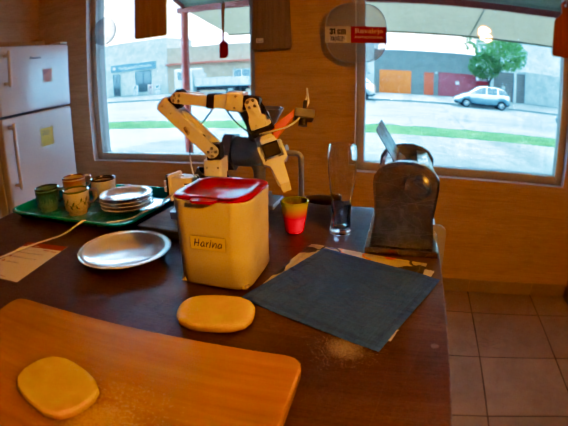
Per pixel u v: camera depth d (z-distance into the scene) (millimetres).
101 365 384
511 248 2169
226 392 359
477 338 1870
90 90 2626
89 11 2463
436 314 499
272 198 937
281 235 761
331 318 497
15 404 310
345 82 2161
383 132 702
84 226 809
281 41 2131
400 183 633
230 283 564
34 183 2046
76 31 2496
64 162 2270
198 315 487
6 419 290
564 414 1289
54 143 2171
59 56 2100
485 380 1571
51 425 294
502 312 2065
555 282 2143
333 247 702
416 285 566
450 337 1901
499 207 2126
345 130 2240
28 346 398
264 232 604
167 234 744
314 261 649
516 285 2215
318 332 475
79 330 440
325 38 2042
